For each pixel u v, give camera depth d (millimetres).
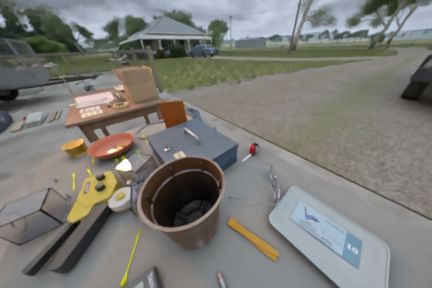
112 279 264
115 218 361
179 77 6191
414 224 972
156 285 243
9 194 1293
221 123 2361
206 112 2786
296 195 391
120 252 299
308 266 271
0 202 1225
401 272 259
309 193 403
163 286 254
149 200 259
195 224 198
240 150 580
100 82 5931
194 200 391
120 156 573
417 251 284
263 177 457
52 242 293
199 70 7886
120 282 261
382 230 318
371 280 247
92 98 1379
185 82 5233
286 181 441
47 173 505
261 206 375
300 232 316
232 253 292
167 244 309
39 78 3350
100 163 541
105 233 332
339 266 266
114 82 5826
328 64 8301
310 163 1501
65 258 266
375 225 327
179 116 631
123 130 2266
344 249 286
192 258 287
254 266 273
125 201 365
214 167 302
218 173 292
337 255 280
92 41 40918
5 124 2484
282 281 255
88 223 319
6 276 273
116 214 370
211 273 267
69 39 39979
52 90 4932
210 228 270
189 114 745
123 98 1256
